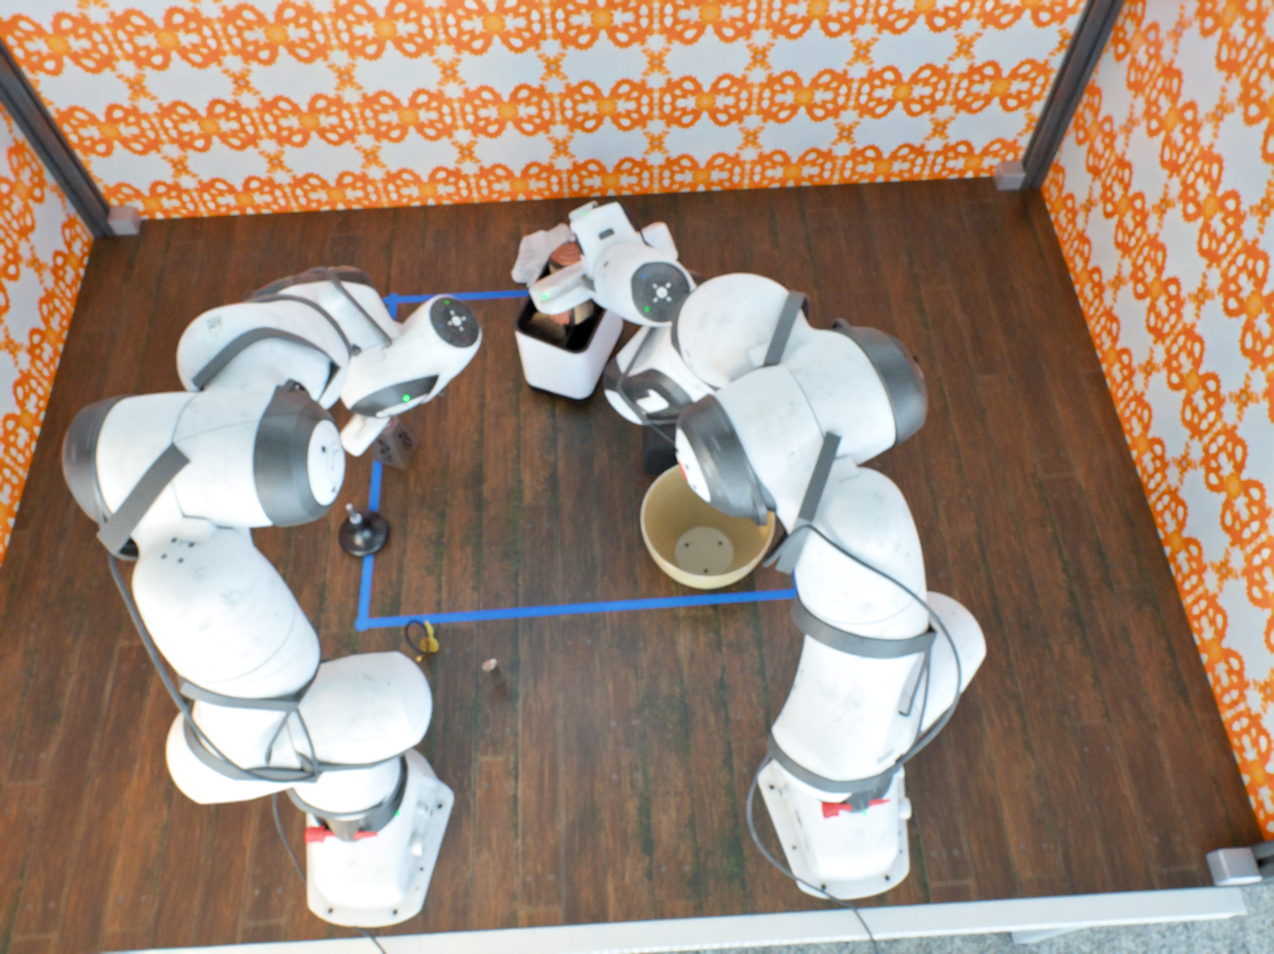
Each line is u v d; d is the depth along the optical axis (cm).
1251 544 126.5
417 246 178.0
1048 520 149.5
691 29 154.4
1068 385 161.3
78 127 164.2
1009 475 153.4
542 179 179.2
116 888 126.4
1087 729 134.2
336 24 150.5
